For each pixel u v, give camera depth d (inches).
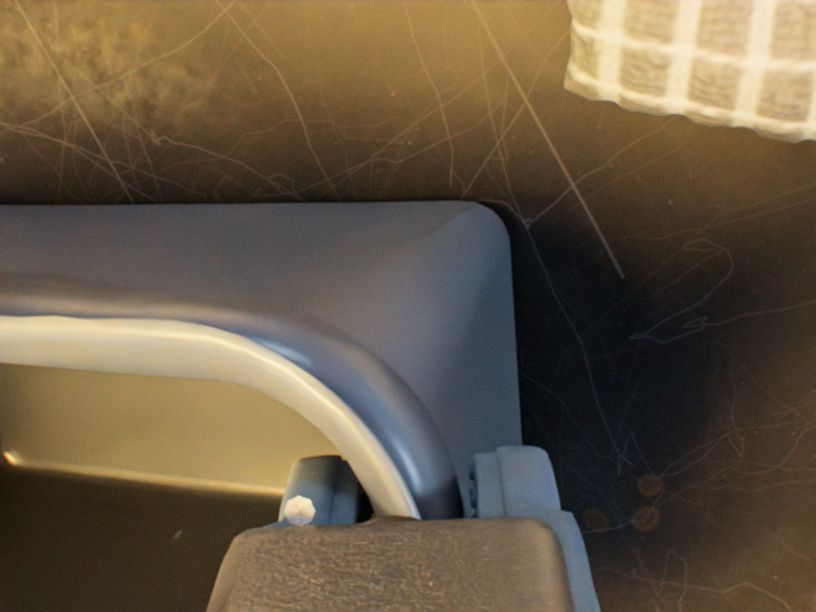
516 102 10.11
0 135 11.97
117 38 11.12
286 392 5.36
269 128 10.95
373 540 3.30
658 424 10.78
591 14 6.92
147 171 11.55
